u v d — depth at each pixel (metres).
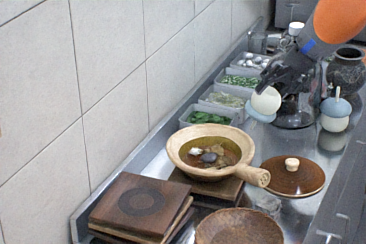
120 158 1.704
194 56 2.023
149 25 1.696
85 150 1.534
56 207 1.465
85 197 1.577
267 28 2.624
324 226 1.850
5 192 1.282
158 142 1.839
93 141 1.556
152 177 1.623
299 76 1.774
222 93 2.022
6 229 1.310
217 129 1.783
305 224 1.580
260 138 1.905
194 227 1.577
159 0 1.719
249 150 1.686
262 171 1.575
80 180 1.538
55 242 1.493
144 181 1.608
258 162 1.803
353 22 1.624
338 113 1.868
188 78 2.011
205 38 2.071
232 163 1.713
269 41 2.274
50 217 1.451
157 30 1.745
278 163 1.759
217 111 1.954
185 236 1.550
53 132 1.391
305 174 1.713
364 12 1.615
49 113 1.363
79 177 1.531
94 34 1.460
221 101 2.019
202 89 2.066
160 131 1.836
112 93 1.592
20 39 1.226
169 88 1.895
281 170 1.727
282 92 1.810
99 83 1.524
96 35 1.468
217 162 1.710
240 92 2.044
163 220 1.482
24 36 1.235
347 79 2.048
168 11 1.782
